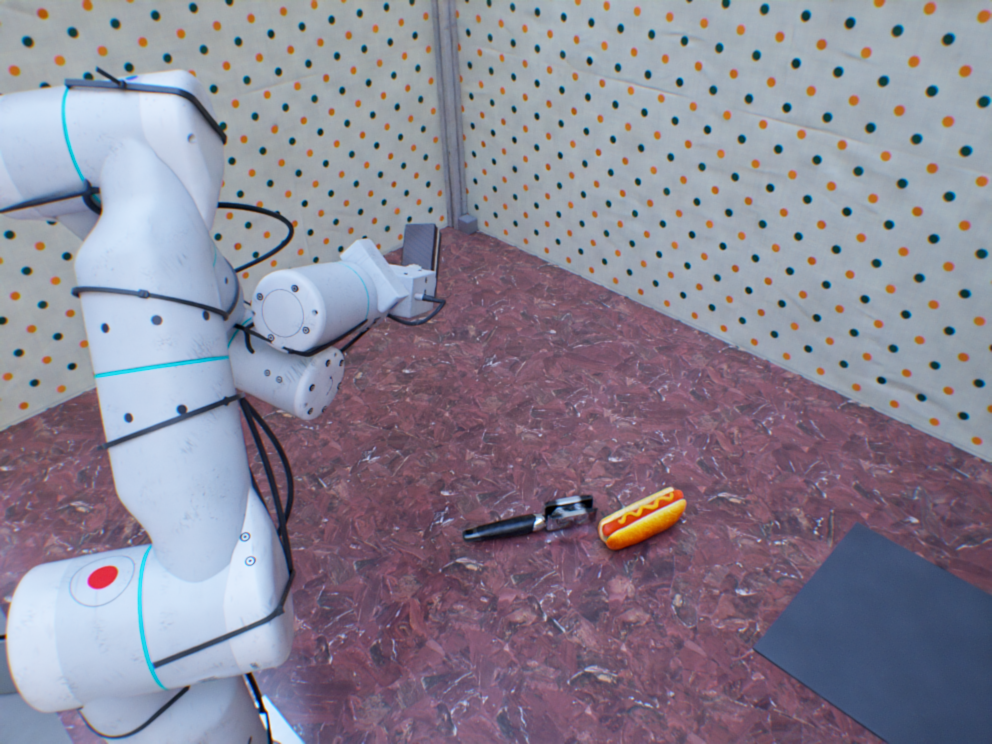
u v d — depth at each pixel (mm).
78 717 952
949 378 1245
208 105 633
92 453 1342
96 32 1227
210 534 583
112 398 570
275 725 922
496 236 1938
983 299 1149
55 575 587
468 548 1150
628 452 1305
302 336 866
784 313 1420
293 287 853
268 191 1580
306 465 1303
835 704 934
